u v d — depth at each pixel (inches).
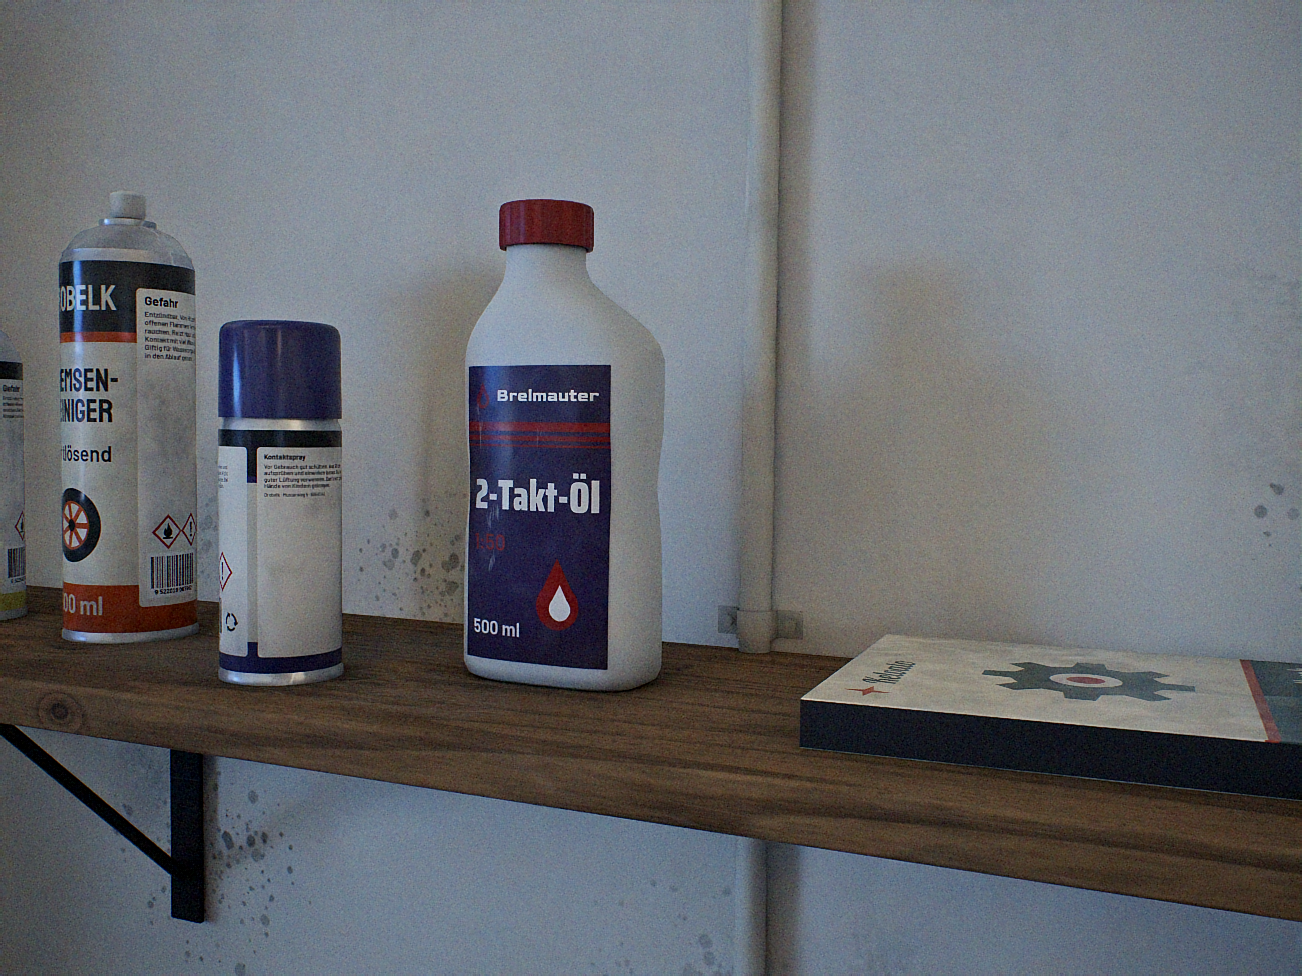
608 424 20.10
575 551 20.32
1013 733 16.05
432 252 27.69
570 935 27.00
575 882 26.90
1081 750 15.76
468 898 28.03
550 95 26.33
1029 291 22.55
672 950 26.02
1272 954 21.39
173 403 24.92
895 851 14.96
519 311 20.70
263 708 19.10
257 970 30.64
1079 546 22.39
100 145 31.59
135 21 30.94
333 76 28.58
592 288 21.02
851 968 24.46
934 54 23.06
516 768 17.07
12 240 33.01
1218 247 21.26
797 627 24.53
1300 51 20.64
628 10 25.52
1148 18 21.56
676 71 25.15
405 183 27.91
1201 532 21.56
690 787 16.02
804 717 17.04
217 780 30.91
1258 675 19.02
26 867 33.81
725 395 25.02
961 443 23.16
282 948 30.29
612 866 26.51
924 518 23.50
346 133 28.50
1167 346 21.65
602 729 18.04
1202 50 21.23
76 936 33.14
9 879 34.10
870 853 15.10
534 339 20.50
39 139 32.45
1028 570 22.77
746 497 24.25
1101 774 15.69
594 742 17.29
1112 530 22.15
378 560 28.64
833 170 23.93
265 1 29.28
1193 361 21.50
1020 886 23.07
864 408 23.88
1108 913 22.45
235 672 20.82
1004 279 22.72
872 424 23.83
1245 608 21.33
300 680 20.83
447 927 28.30
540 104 26.44
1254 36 20.90
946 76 22.99
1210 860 13.55
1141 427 21.88
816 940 24.73
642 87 25.47
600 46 25.81
